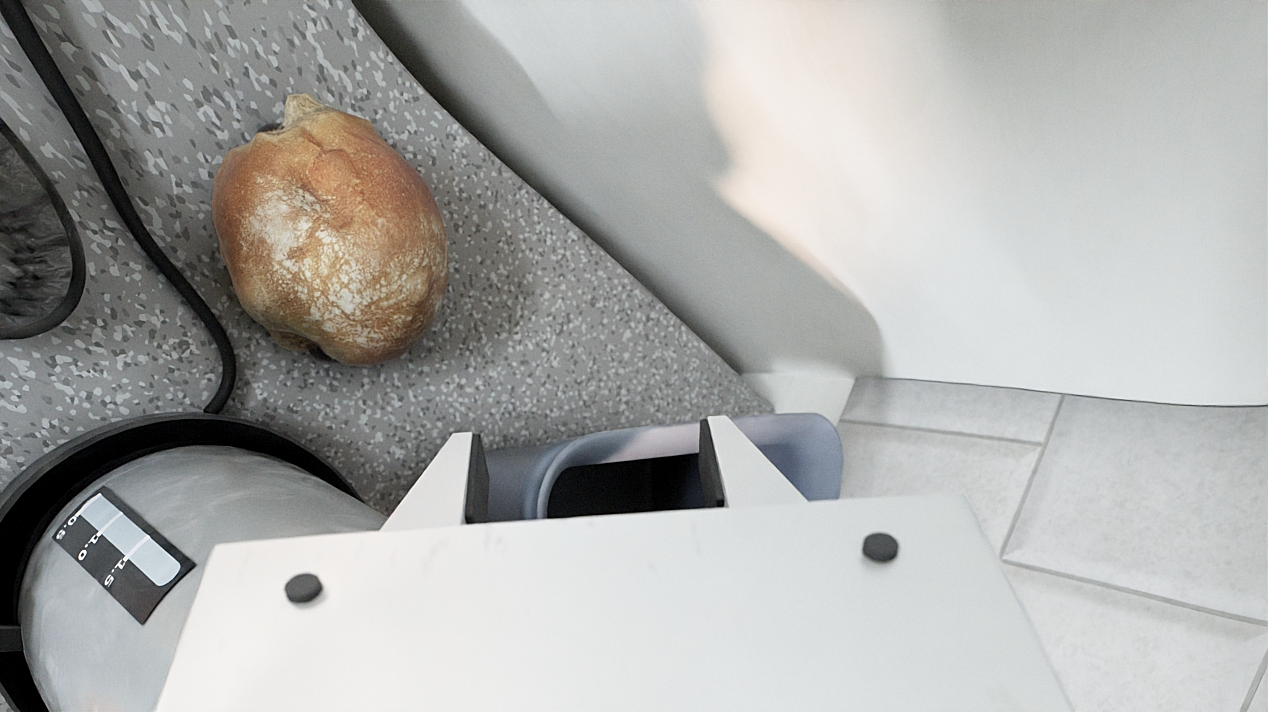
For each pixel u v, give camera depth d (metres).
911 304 0.433
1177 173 0.286
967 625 0.118
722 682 0.113
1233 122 0.271
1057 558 0.437
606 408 0.491
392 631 0.120
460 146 0.375
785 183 0.370
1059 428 0.450
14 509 0.289
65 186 0.292
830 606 0.122
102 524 0.260
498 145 0.433
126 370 0.315
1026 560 0.448
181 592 0.212
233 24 0.311
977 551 0.128
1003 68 0.270
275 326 0.330
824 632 0.118
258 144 0.294
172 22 0.302
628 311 0.477
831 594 0.123
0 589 0.297
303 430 0.374
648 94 0.344
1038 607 0.439
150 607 0.214
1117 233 0.315
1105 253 0.327
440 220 0.341
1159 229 0.307
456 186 0.381
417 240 0.322
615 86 0.348
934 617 0.120
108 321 0.306
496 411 0.440
